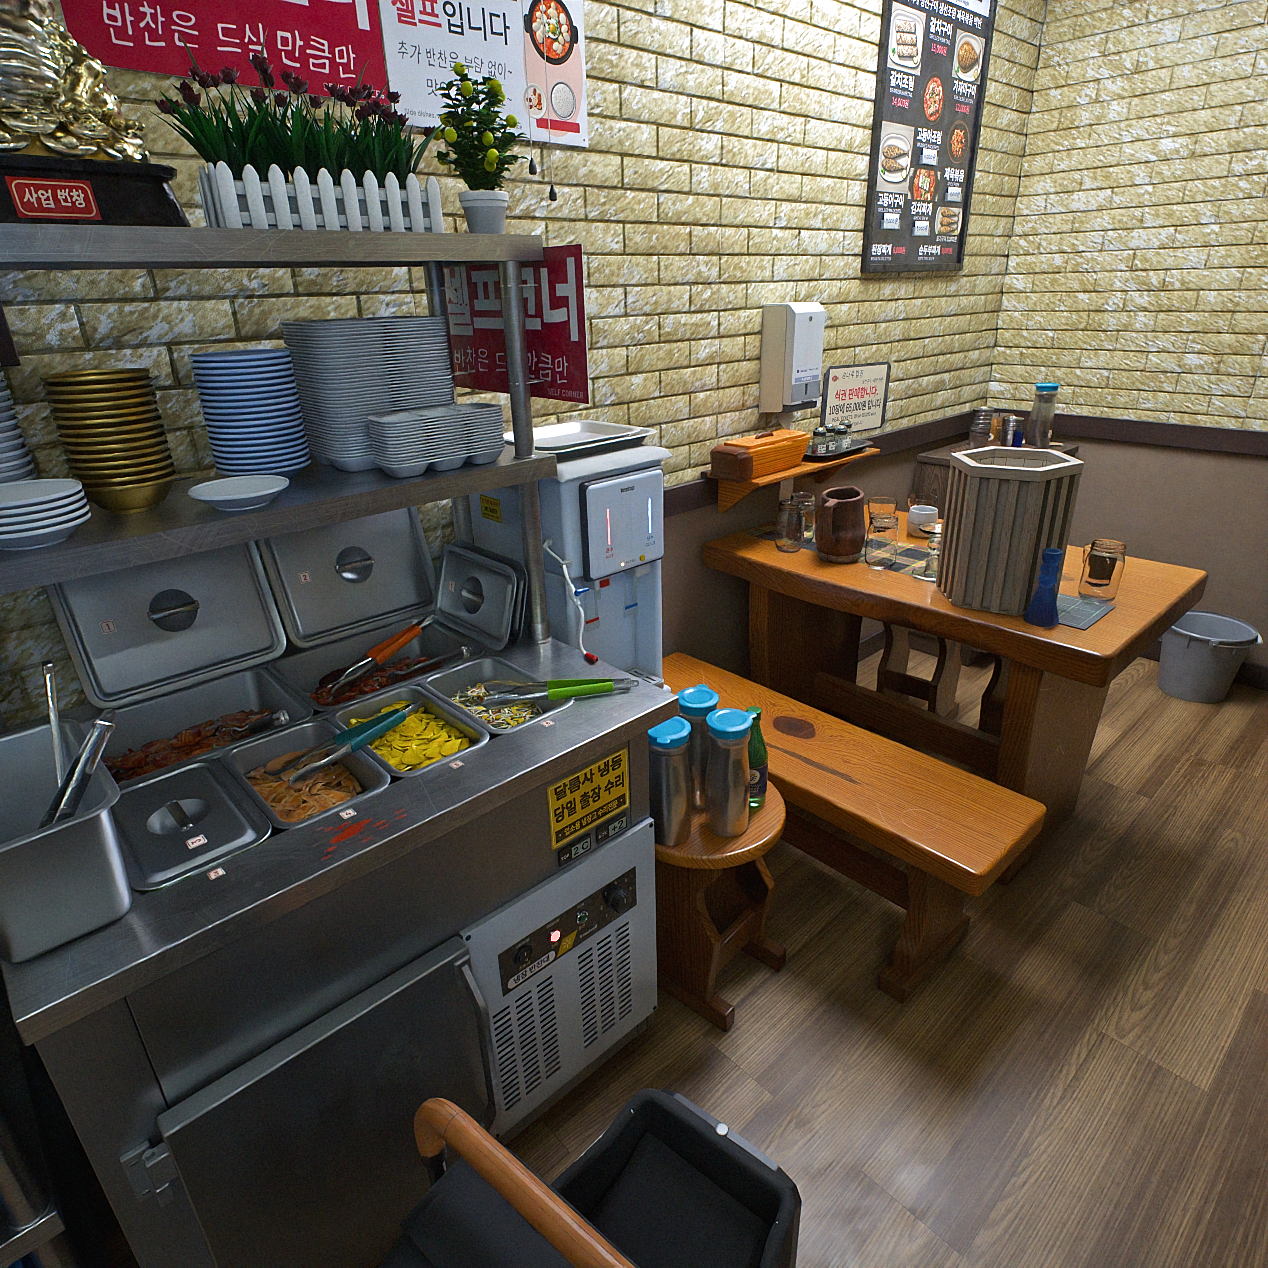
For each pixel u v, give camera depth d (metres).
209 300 1.309
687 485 2.187
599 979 1.532
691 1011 1.677
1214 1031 1.600
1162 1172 1.353
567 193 1.700
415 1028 1.100
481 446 1.295
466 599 1.553
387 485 1.198
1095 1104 1.466
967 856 1.480
